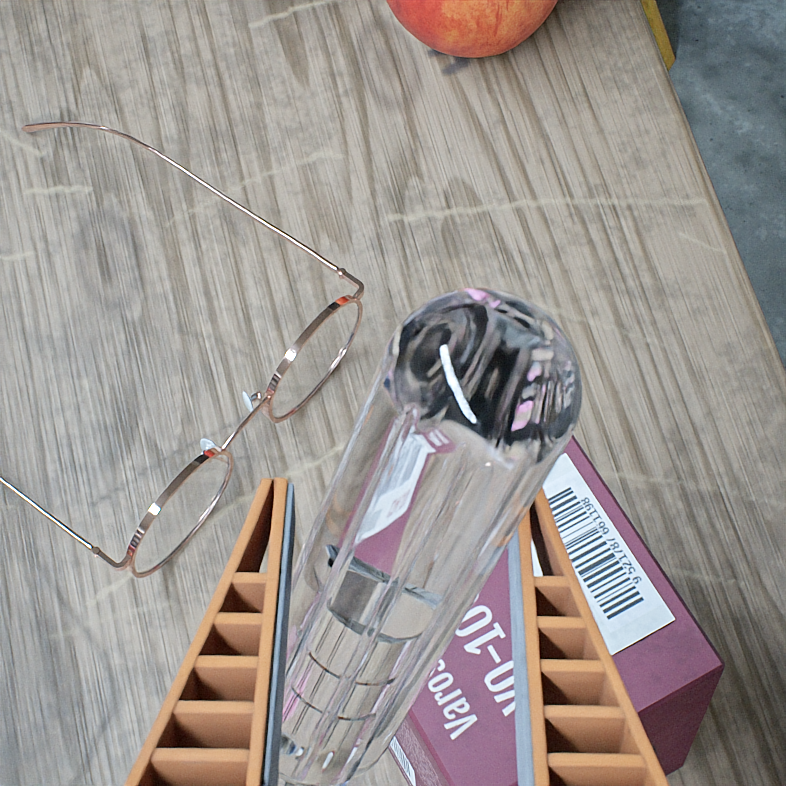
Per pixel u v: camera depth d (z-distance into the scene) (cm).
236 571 26.5
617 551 45.9
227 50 65.7
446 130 63.7
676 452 58.0
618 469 57.8
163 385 59.9
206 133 64.2
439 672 44.8
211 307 61.1
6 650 56.2
